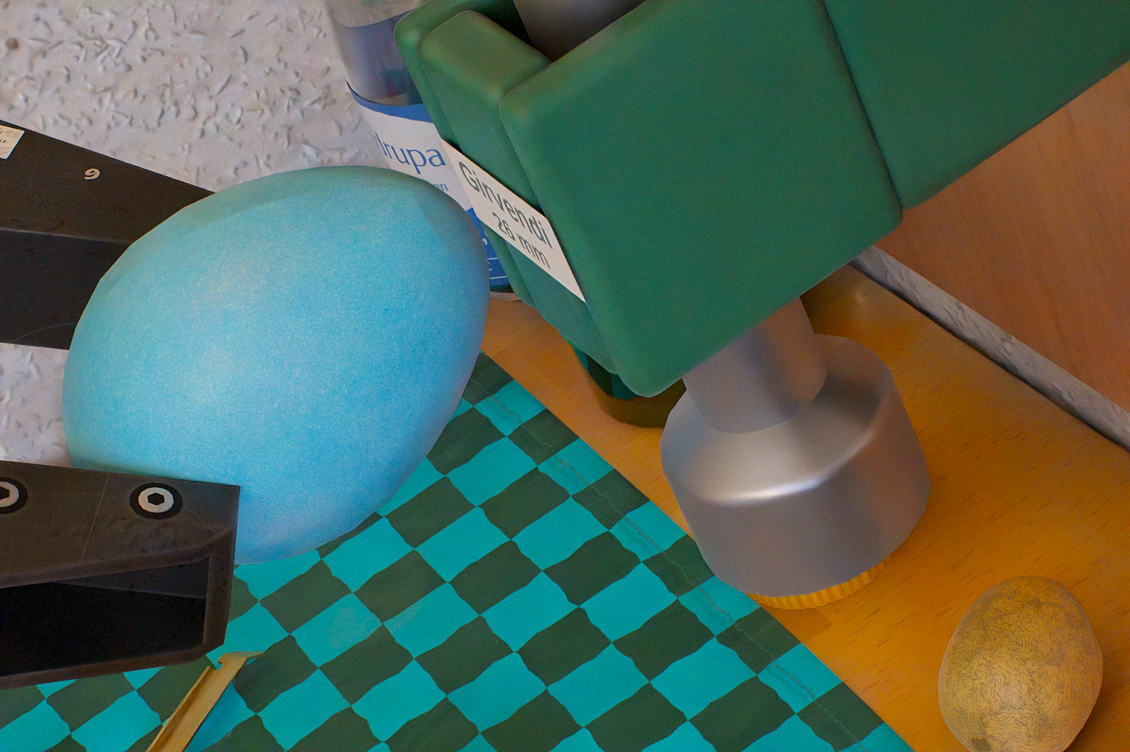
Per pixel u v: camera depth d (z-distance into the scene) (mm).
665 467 485
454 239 504
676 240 436
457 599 1013
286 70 1186
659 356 443
